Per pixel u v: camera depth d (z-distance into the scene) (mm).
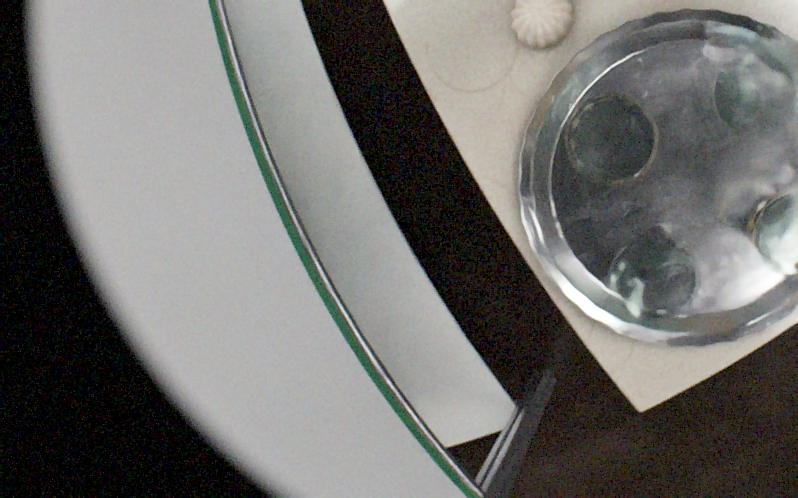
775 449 1084
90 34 361
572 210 416
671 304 397
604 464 1078
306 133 1074
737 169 424
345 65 1347
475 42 451
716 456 1083
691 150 428
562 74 425
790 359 1159
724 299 397
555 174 423
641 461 1081
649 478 1065
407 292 992
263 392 346
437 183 1276
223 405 279
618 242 410
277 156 1058
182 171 440
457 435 902
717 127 432
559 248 402
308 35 1130
